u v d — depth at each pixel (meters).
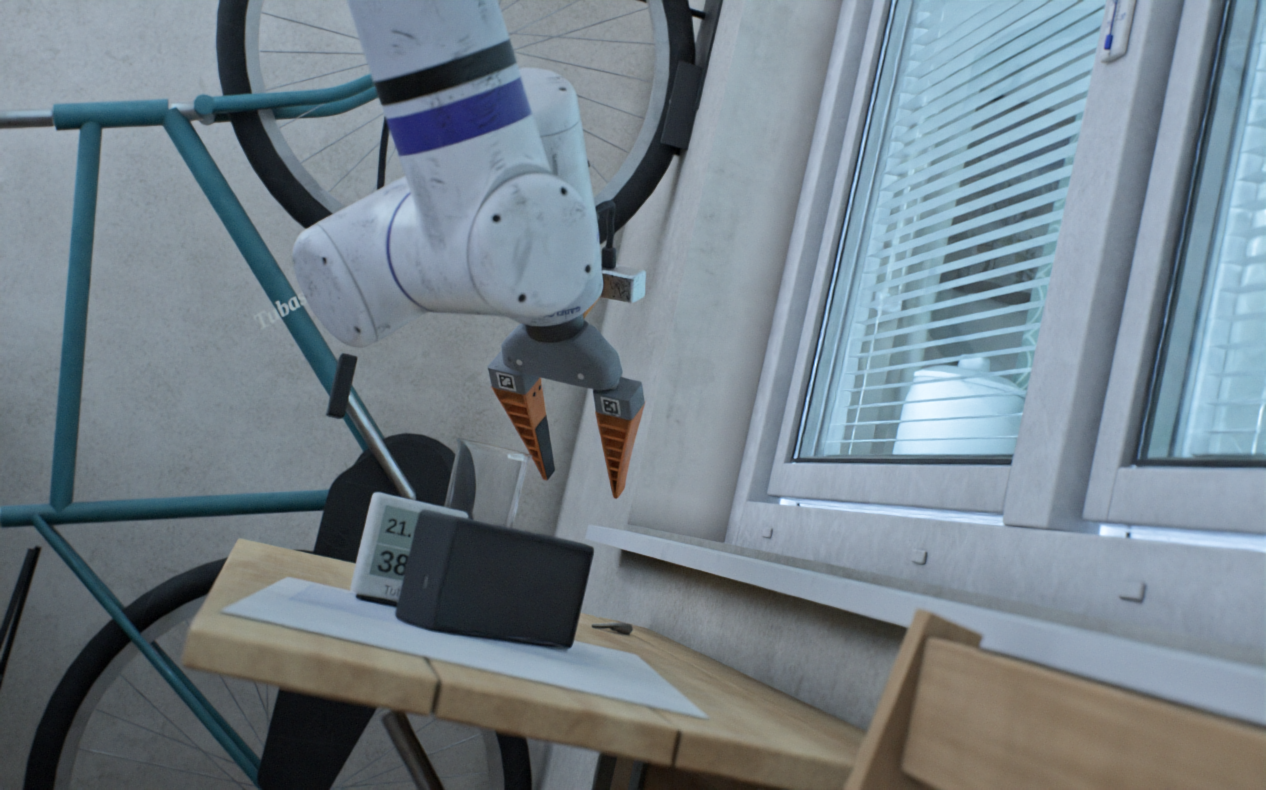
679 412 2.244
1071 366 1.353
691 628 1.779
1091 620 0.945
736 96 2.282
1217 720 0.588
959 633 0.894
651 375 2.300
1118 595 1.193
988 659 0.800
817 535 1.872
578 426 2.774
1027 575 1.340
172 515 2.283
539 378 1.556
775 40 2.297
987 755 0.774
